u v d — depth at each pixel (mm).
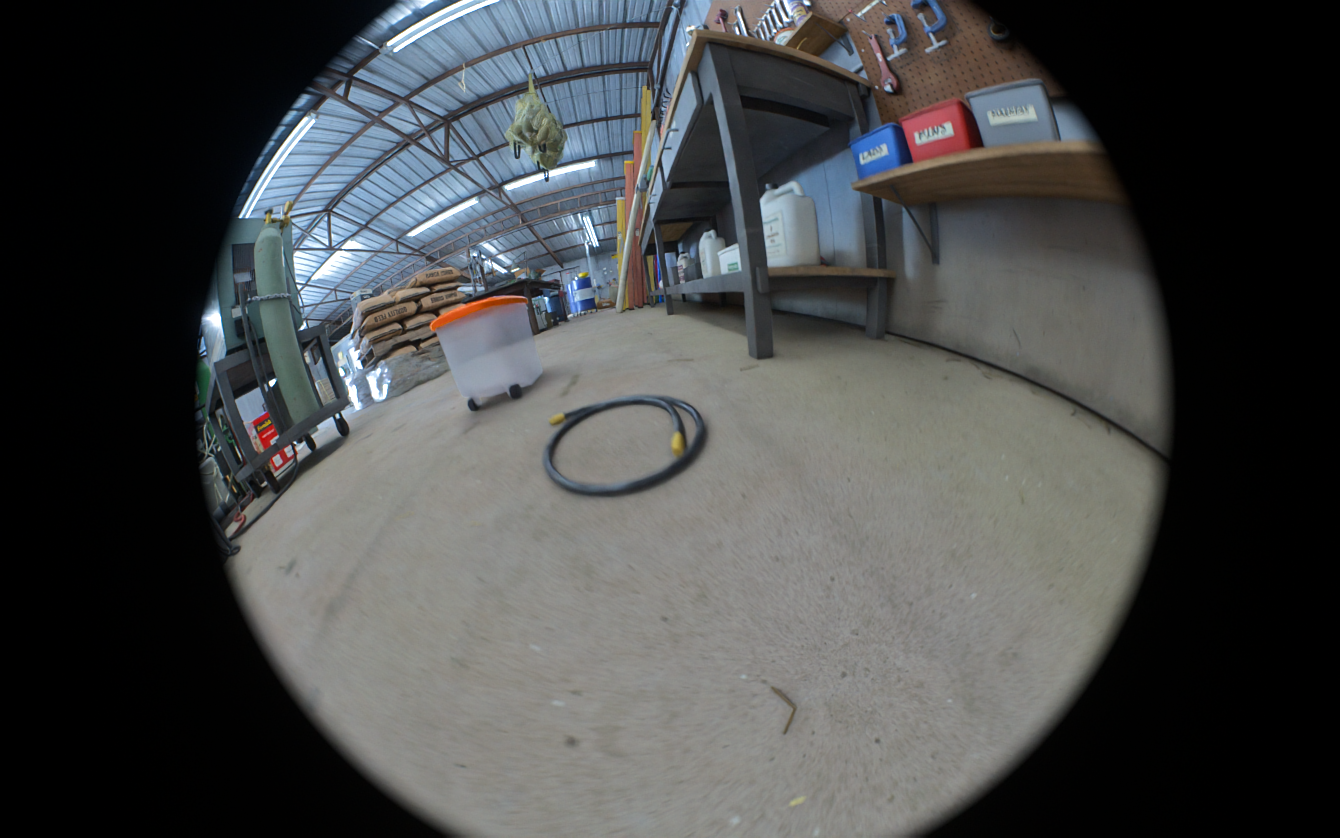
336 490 273
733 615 139
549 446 359
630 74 2219
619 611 149
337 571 107
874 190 418
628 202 3134
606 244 9362
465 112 1692
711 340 896
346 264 2758
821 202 805
